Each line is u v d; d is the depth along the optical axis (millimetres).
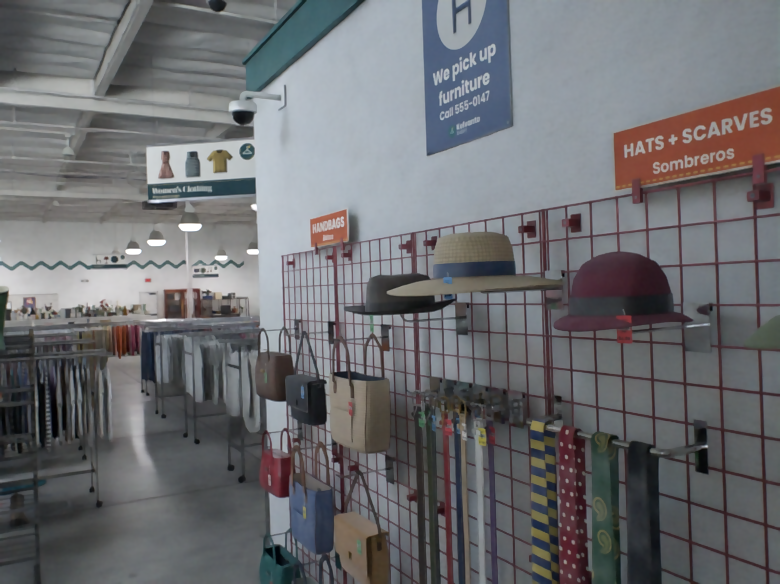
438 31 2069
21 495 4319
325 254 2879
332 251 2814
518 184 1769
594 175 1537
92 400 7639
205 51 9123
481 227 1914
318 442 2735
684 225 1290
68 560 4796
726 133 1207
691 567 1303
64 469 7391
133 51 8832
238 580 4368
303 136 3061
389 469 2340
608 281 1103
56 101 10323
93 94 10572
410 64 2229
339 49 2704
